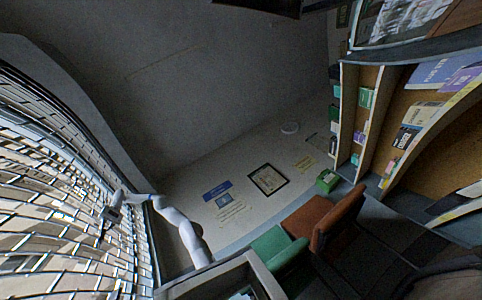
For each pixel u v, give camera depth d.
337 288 1.119
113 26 1.630
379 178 1.364
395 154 1.179
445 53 0.670
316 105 3.255
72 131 1.361
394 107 1.044
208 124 2.793
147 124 2.323
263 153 2.630
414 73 0.854
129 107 2.099
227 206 2.069
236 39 2.382
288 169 2.255
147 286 1.115
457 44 0.697
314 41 3.052
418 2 1.010
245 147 2.856
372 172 1.436
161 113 2.361
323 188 1.817
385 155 1.255
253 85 2.868
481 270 0.779
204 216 2.035
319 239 1.034
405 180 1.209
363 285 1.107
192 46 2.109
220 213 2.013
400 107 1.017
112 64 1.772
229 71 2.569
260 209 1.918
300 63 3.125
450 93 0.864
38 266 0.702
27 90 1.127
